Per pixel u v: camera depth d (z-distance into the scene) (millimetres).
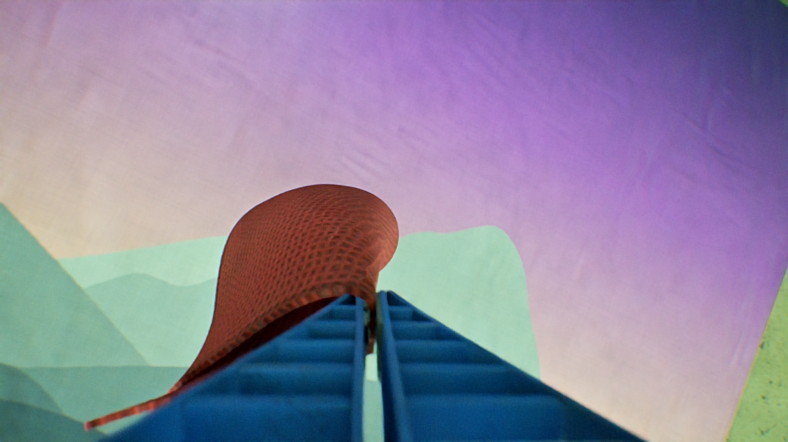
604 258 751
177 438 76
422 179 665
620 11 747
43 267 543
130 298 568
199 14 581
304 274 177
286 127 613
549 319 726
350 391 91
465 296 687
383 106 647
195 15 580
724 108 809
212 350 211
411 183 661
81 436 558
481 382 93
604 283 752
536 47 708
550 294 726
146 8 565
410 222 662
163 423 73
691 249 798
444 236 676
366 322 120
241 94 597
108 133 558
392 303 144
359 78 637
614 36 745
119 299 565
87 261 555
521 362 715
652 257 776
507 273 705
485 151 690
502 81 695
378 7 642
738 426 1793
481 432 81
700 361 809
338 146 632
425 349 105
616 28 746
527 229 712
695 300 803
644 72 763
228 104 593
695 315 804
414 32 656
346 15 630
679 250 791
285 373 90
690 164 793
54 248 546
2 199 531
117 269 564
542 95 713
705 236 805
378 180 648
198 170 585
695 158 795
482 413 80
